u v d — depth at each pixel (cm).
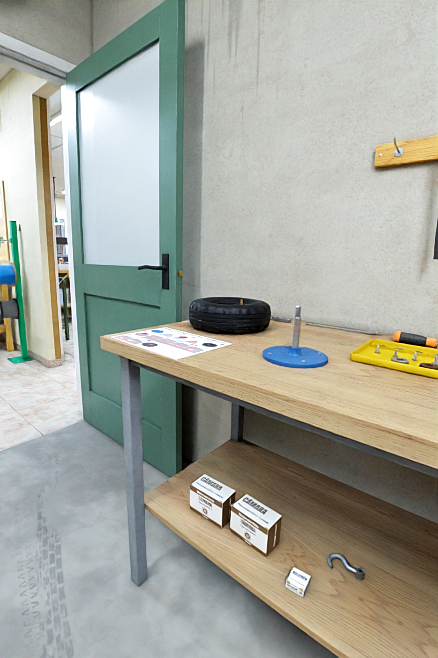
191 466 119.4
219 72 125.4
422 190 88.2
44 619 90.9
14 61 154.4
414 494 100.2
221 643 86.9
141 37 128.0
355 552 84.0
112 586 102.3
